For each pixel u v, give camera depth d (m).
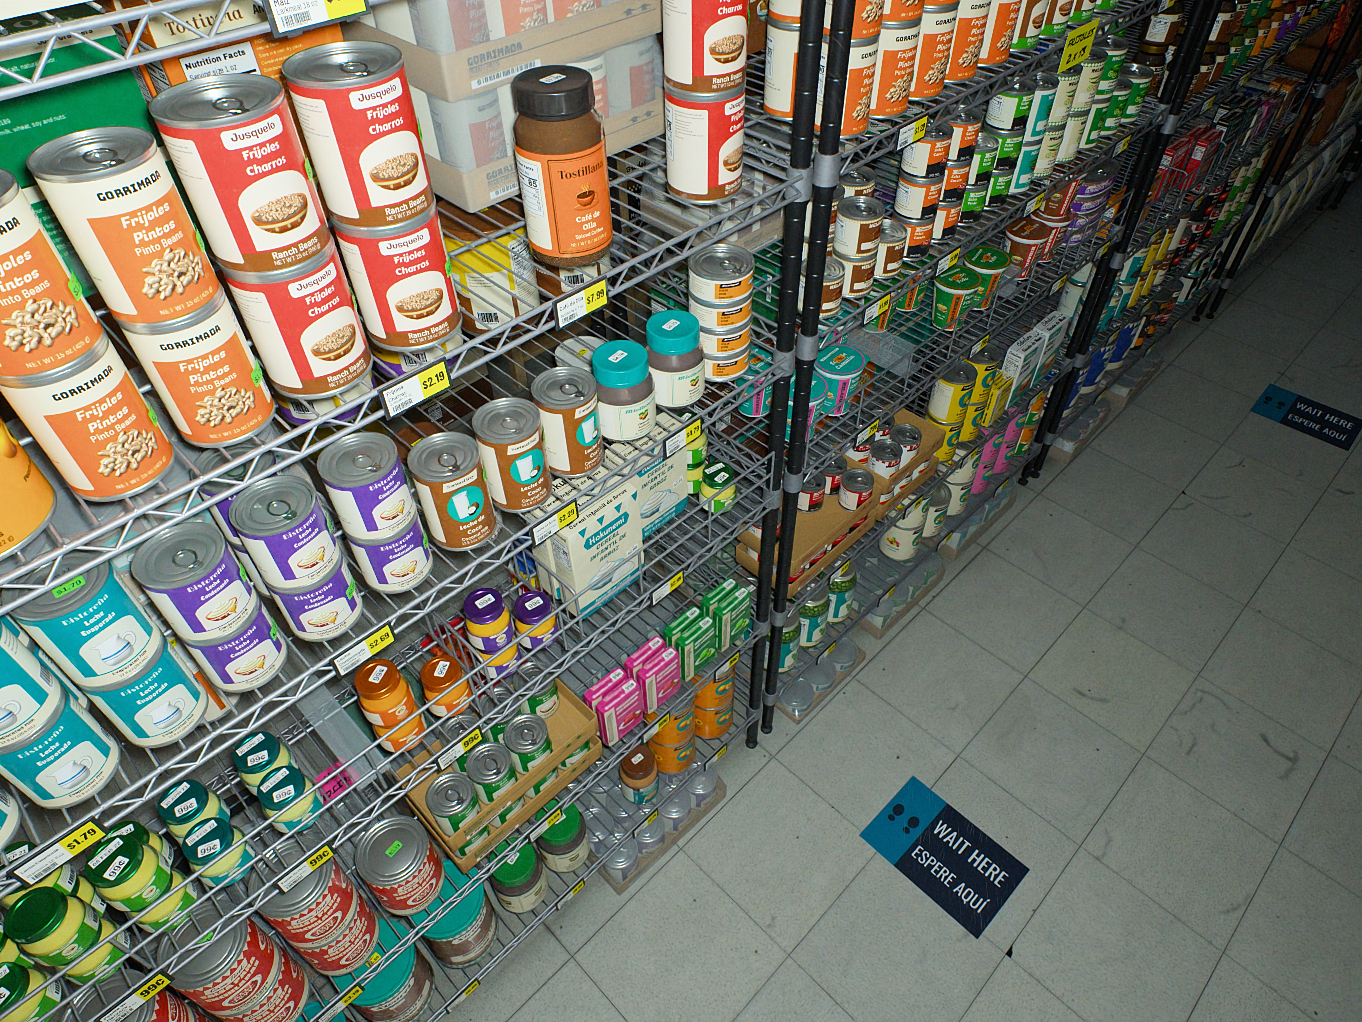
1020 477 2.664
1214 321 3.240
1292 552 2.443
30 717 0.691
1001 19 1.216
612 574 1.234
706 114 0.903
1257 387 2.963
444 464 0.908
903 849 1.863
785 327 1.195
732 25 0.850
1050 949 1.722
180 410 0.668
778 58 1.085
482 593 1.110
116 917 1.268
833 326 1.274
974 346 1.712
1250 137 2.508
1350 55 2.688
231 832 0.966
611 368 1.024
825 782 1.973
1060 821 1.904
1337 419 2.841
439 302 0.768
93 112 0.777
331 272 0.686
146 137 0.580
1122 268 2.218
